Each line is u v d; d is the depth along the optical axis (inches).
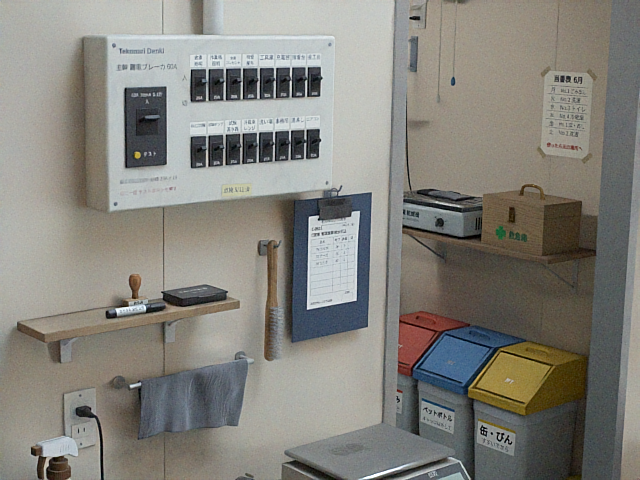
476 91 179.92
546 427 165.56
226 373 100.07
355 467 99.73
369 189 110.76
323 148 101.95
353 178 109.26
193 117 92.88
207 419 99.70
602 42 162.00
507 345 174.03
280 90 97.74
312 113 100.57
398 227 113.51
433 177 188.54
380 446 104.66
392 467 99.90
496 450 166.54
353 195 108.12
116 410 96.42
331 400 111.73
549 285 173.24
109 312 90.25
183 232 98.01
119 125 88.74
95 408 94.80
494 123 177.91
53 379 92.25
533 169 173.24
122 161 89.37
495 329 182.01
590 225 166.65
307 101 100.02
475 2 178.25
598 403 143.74
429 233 176.35
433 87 186.52
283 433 108.47
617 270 139.67
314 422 110.75
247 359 102.09
